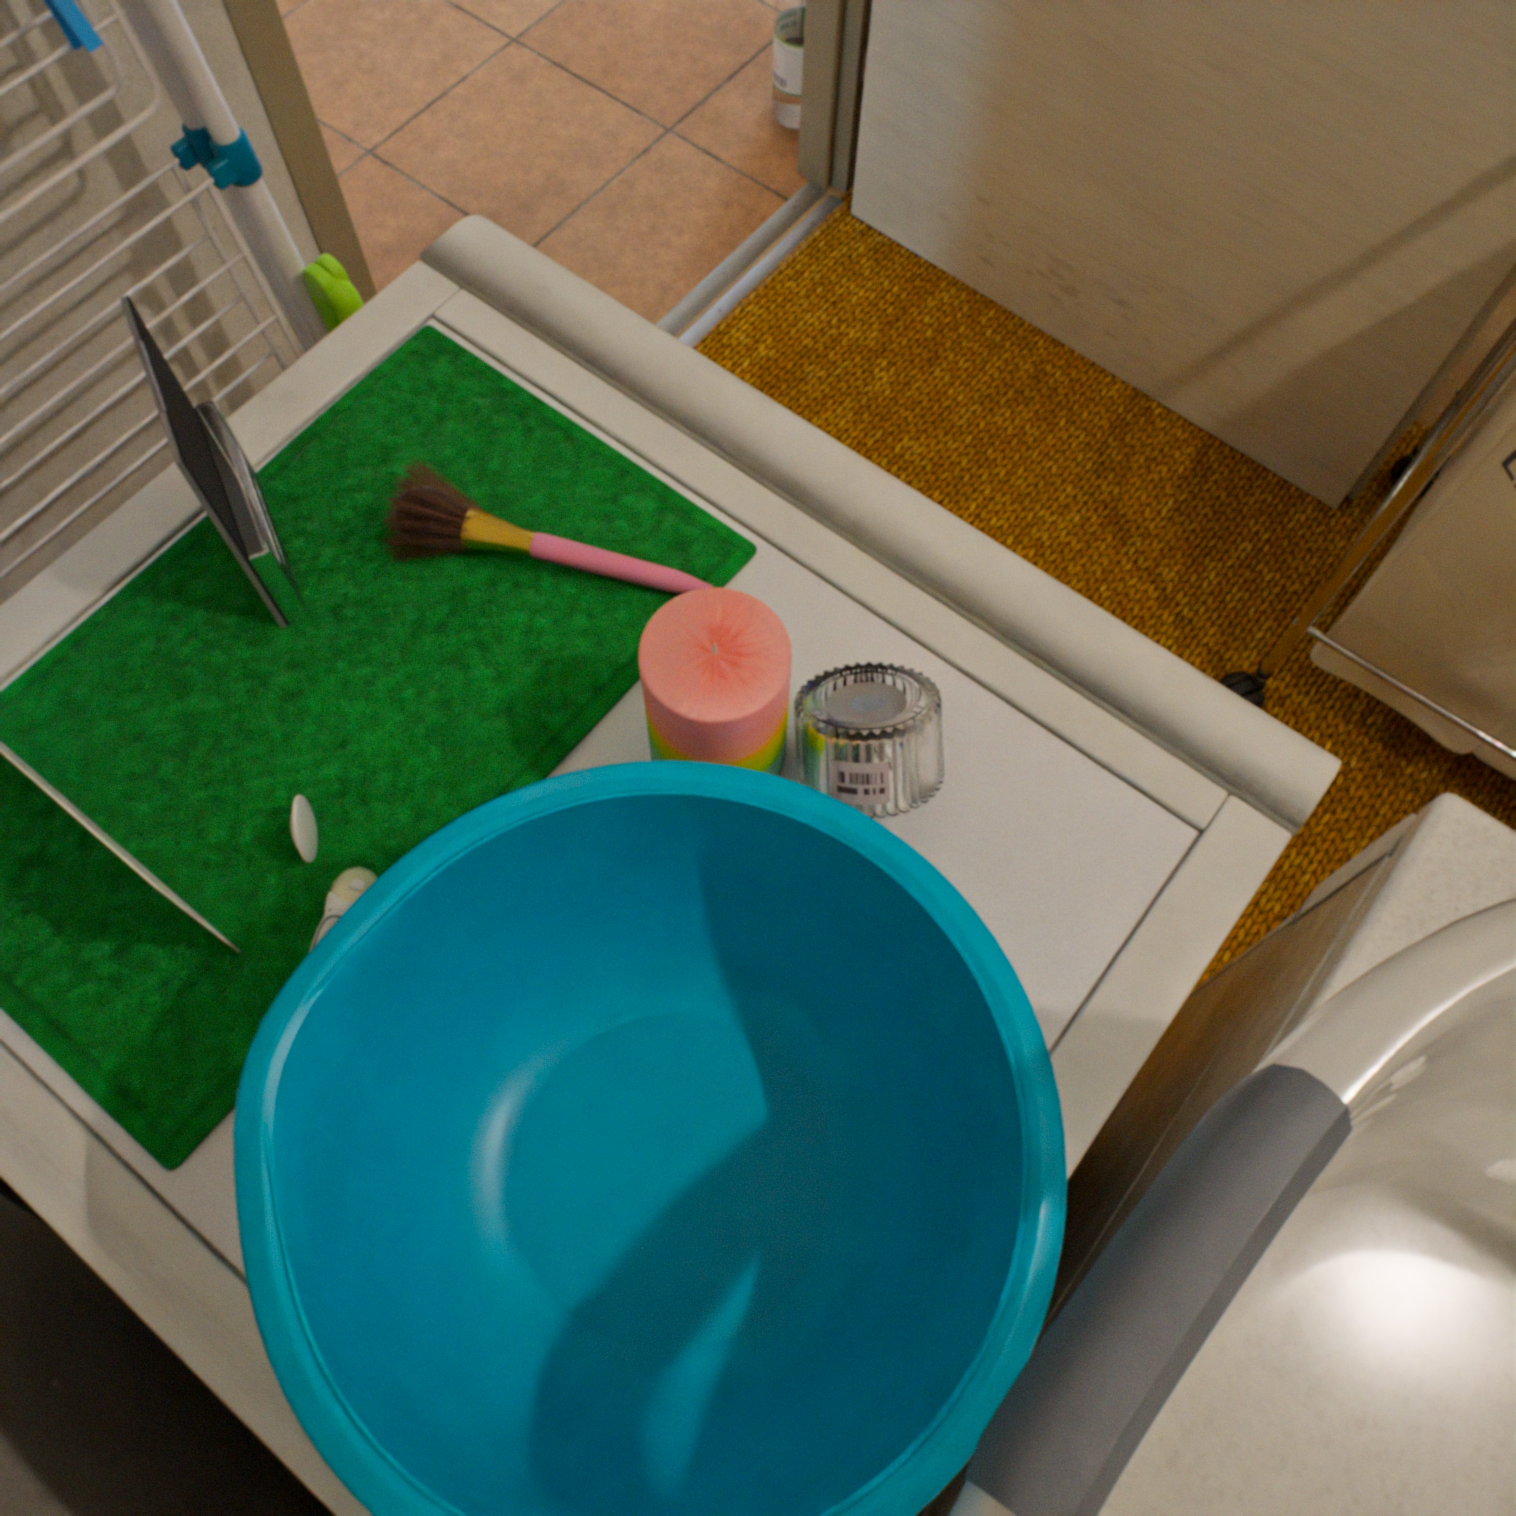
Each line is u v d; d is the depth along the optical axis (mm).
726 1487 464
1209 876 619
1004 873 620
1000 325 1859
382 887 480
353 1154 497
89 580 678
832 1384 501
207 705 647
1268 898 1506
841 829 492
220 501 600
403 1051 527
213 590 675
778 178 1981
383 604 673
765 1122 567
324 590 676
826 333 1852
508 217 1940
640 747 645
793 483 709
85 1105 569
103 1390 786
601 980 583
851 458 720
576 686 655
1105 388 1813
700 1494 462
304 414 725
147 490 703
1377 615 1401
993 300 1874
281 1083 456
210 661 658
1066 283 1757
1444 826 630
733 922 574
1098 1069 580
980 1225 481
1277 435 1704
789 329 1851
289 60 1031
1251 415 1709
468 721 646
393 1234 511
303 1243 444
